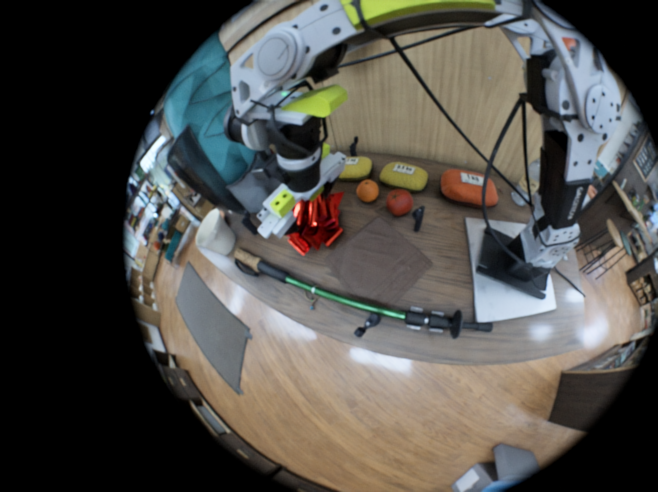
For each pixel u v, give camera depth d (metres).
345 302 0.271
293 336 0.836
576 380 0.368
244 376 0.580
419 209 0.322
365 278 0.321
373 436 0.500
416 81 0.316
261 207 0.374
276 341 0.797
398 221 0.398
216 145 0.191
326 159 0.243
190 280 0.881
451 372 0.750
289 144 0.119
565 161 0.089
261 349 0.742
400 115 0.420
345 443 0.442
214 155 0.200
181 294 0.750
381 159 0.532
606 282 0.889
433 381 0.726
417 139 0.482
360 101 0.394
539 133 0.314
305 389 0.649
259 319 0.858
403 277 0.326
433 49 0.224
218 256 0.332
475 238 0.362
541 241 0.189
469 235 0.366
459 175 0.405
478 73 0.249
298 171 0.166
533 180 0.347
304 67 0.062
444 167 0.514
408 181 0.414
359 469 0.289
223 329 0.737
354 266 0.334
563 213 0.126
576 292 0.280
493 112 0.330
